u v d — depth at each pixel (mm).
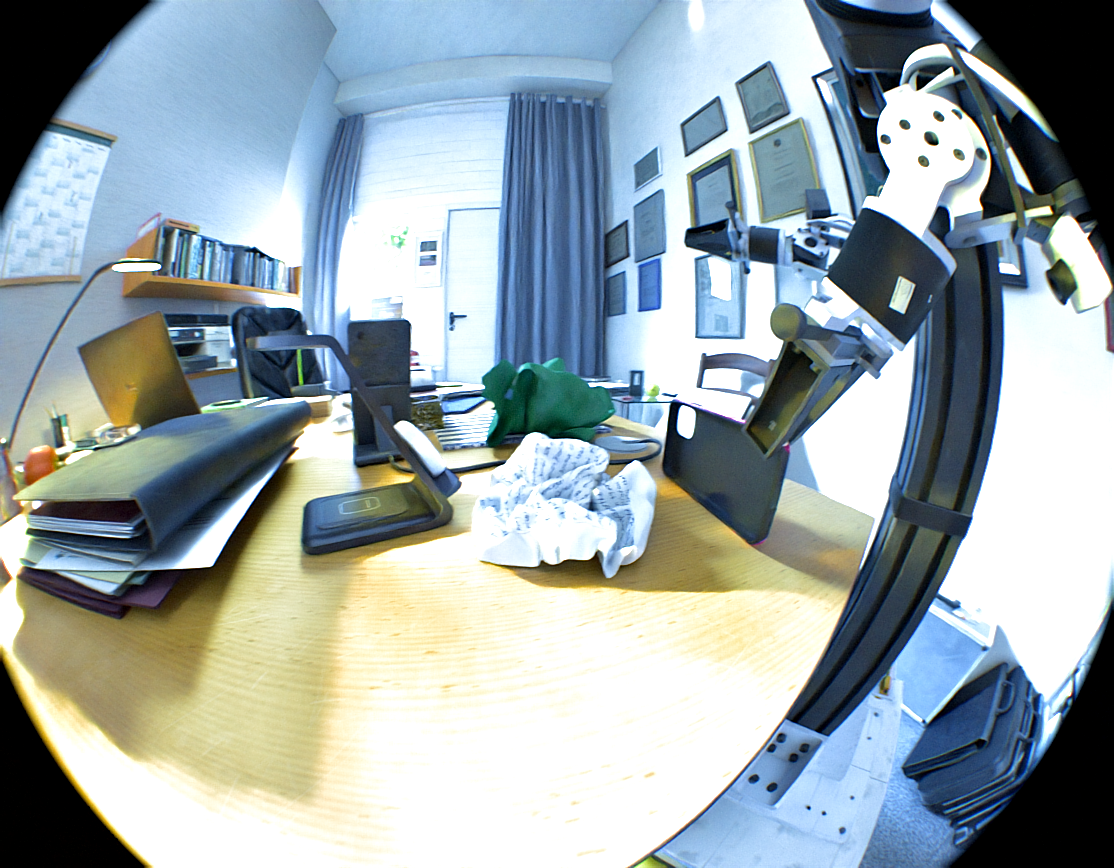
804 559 173
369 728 77
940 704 239
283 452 290
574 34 1420
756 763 186
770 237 341
